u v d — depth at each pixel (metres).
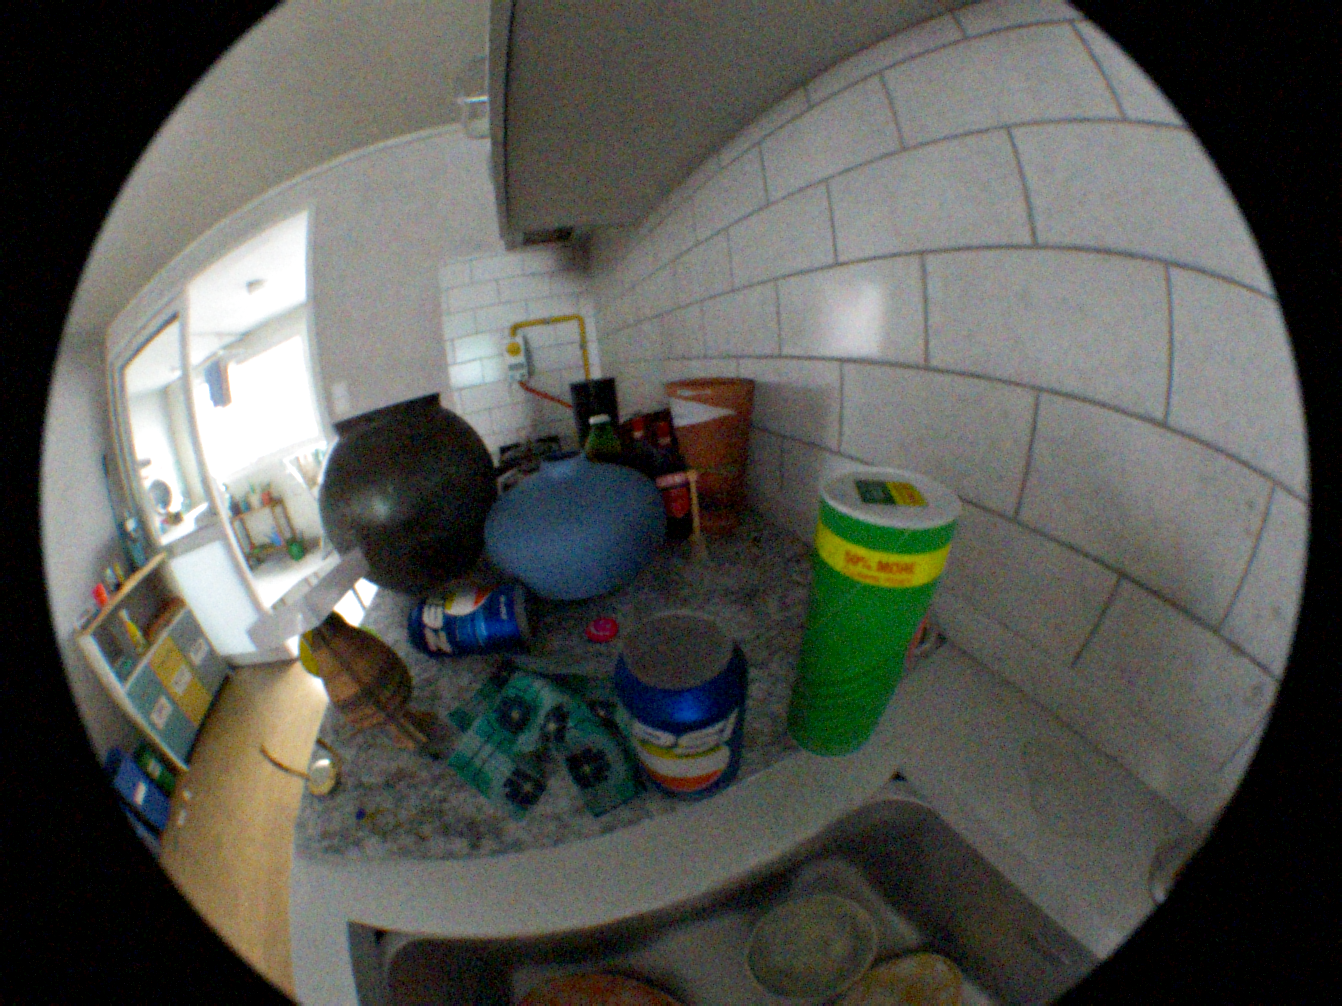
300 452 1.963
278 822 0.342
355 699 0.148
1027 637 0.182
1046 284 0.122
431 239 0.933
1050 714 0.146
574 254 1.173
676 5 0.094
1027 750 0.132
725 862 0.131
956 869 0.108
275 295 1.291
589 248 1.162
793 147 0.261
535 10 0.078
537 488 0.348
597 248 1.059
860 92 0.157
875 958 0.095
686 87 0.220
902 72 0.110
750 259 0.404
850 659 0.149
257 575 1.896
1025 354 0.157
